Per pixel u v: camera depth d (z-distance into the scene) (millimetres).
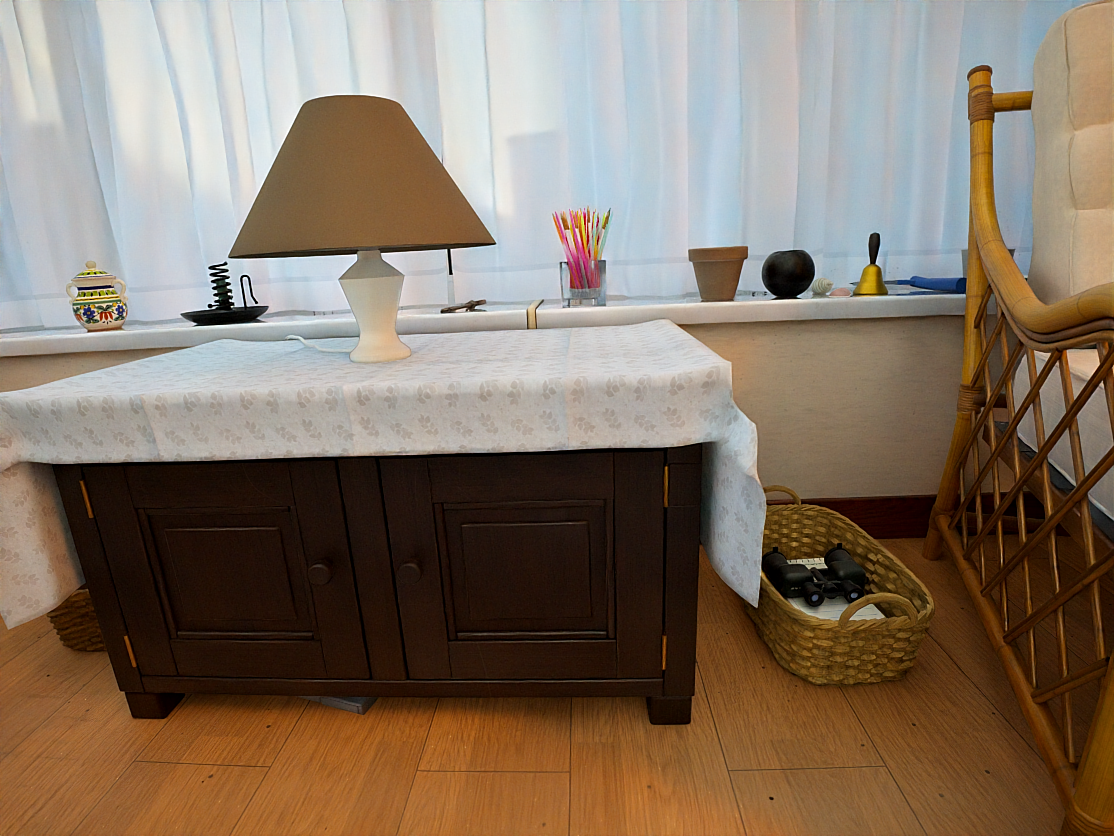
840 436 1190
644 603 720
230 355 983
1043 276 814
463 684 765
